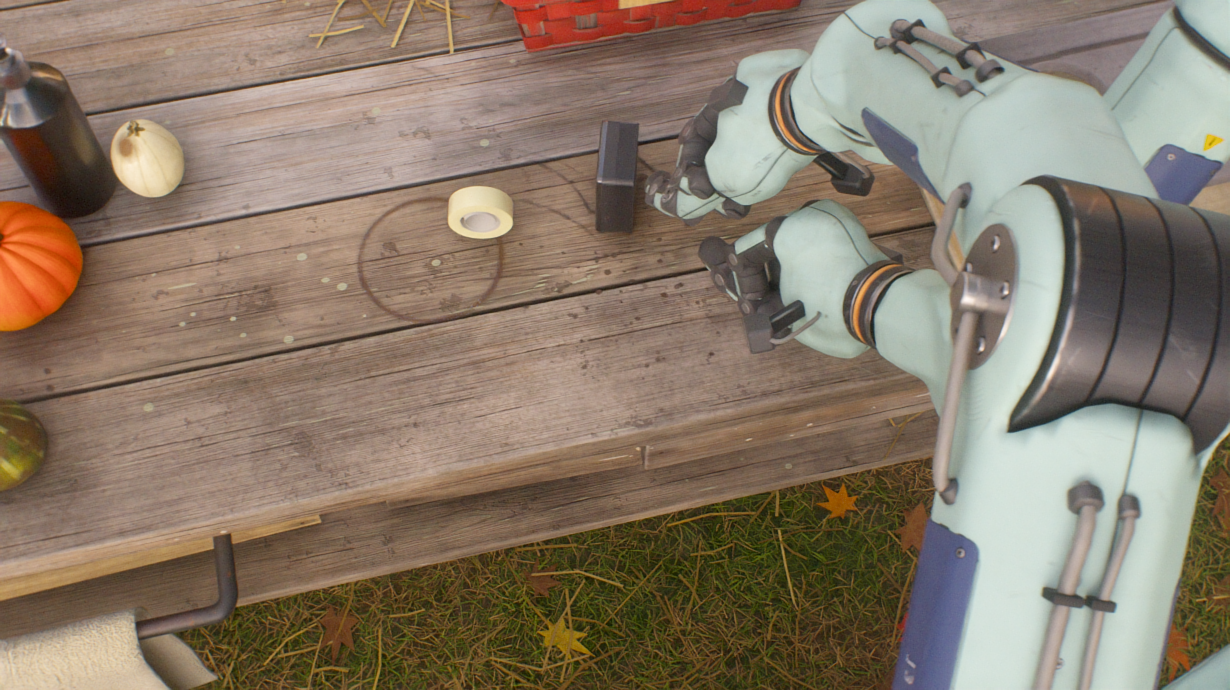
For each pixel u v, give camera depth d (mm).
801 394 1208
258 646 1920
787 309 997
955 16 1396
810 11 1396
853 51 856
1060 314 517
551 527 1735
